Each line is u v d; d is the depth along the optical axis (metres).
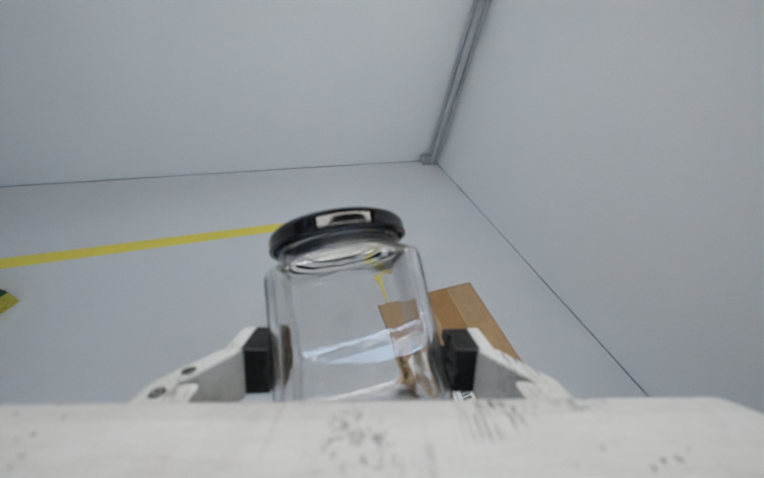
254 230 0.579
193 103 0.578
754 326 0.331
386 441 0.051
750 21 0.301
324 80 0.637
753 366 0.336
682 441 0.053
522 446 0.051
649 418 0.058
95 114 0.534
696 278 0.372
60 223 0.519
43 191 0.570
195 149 0.644
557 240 0.554
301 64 0.598
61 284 0.435
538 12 0.520
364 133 0.772
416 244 0.622
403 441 0.051
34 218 0.518
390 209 0.701
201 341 0.404
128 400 0.342
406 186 0.791
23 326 0.384
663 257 0.401
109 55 0.484
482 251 0.638
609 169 0.449
